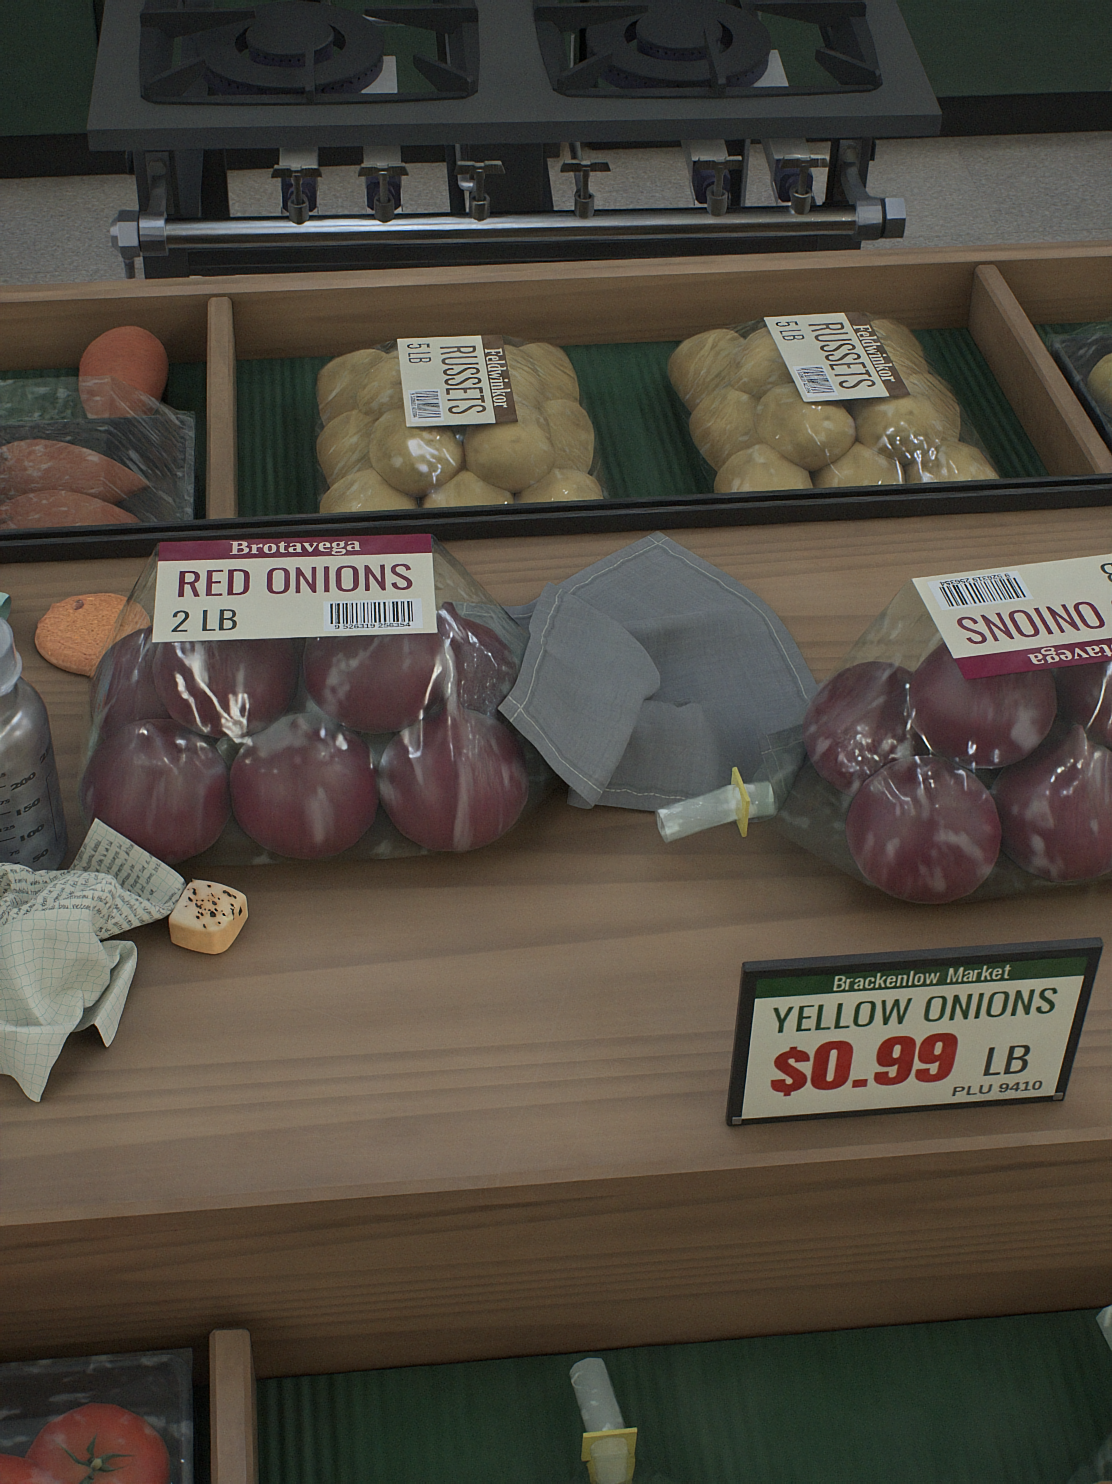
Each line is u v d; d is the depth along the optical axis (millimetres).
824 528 1365
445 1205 1025
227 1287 1073
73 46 3353
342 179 3563
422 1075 1060
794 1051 1011
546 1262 1087
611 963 1112
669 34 2166
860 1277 1122
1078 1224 1113
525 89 2067
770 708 1245
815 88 2072
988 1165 1074
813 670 1271
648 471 1716
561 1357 1131
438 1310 1103
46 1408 1091
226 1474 1029
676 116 2036
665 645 1267
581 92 2059
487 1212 1056
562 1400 1116
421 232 2010
